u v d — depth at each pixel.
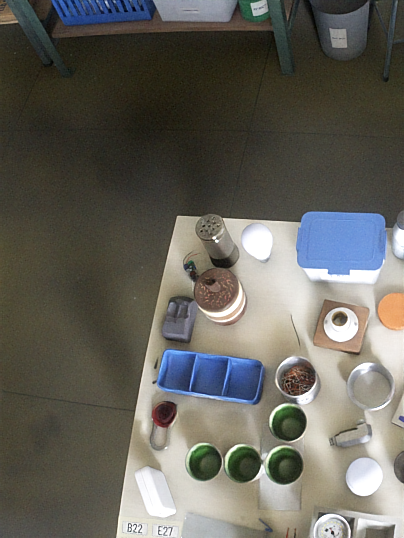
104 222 2.079
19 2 1.946
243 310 1.136
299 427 1.052
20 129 2.246
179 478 1.028
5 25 2.496
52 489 1.718
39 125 2.252
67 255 2.028
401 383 1.103
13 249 2.035
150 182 2.143
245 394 1.086
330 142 2.213
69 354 1.890
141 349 1.904
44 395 1.833
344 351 1.117
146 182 2.143
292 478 1.013
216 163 2.176
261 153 2.193
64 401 1.829
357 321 1.117
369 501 1.023
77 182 2.144
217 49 2.394
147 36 2.432
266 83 2.321
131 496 1.012
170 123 2.246
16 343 1.898
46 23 2.285
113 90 2.315
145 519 0.997
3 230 2.065
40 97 2.310
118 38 2.432
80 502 1.708
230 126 2.240
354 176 2.158
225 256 1.147
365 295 1.167
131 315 1.947
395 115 2.265
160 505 0.935
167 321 1.103
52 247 2.039
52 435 1.784
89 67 2.369
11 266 2.008
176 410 1.069
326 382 1.101
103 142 2.214
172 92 2.306
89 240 2.051
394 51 2.391
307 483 1.032
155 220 2.083
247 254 1.195
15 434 1.779
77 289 1.979
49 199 2.116
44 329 1.921
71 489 1.722
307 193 2.130
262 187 2.138
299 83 2.321
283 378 1.087
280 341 1.129
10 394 1.829
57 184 2.141
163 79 2.334
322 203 2.115
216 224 1.085
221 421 1.070
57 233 2.061
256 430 1.065
